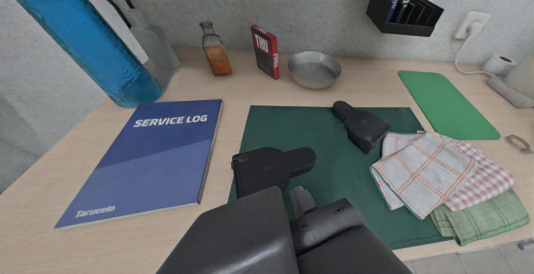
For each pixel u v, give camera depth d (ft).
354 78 1.676
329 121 1.244
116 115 1.053
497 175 0.955
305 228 0.236
